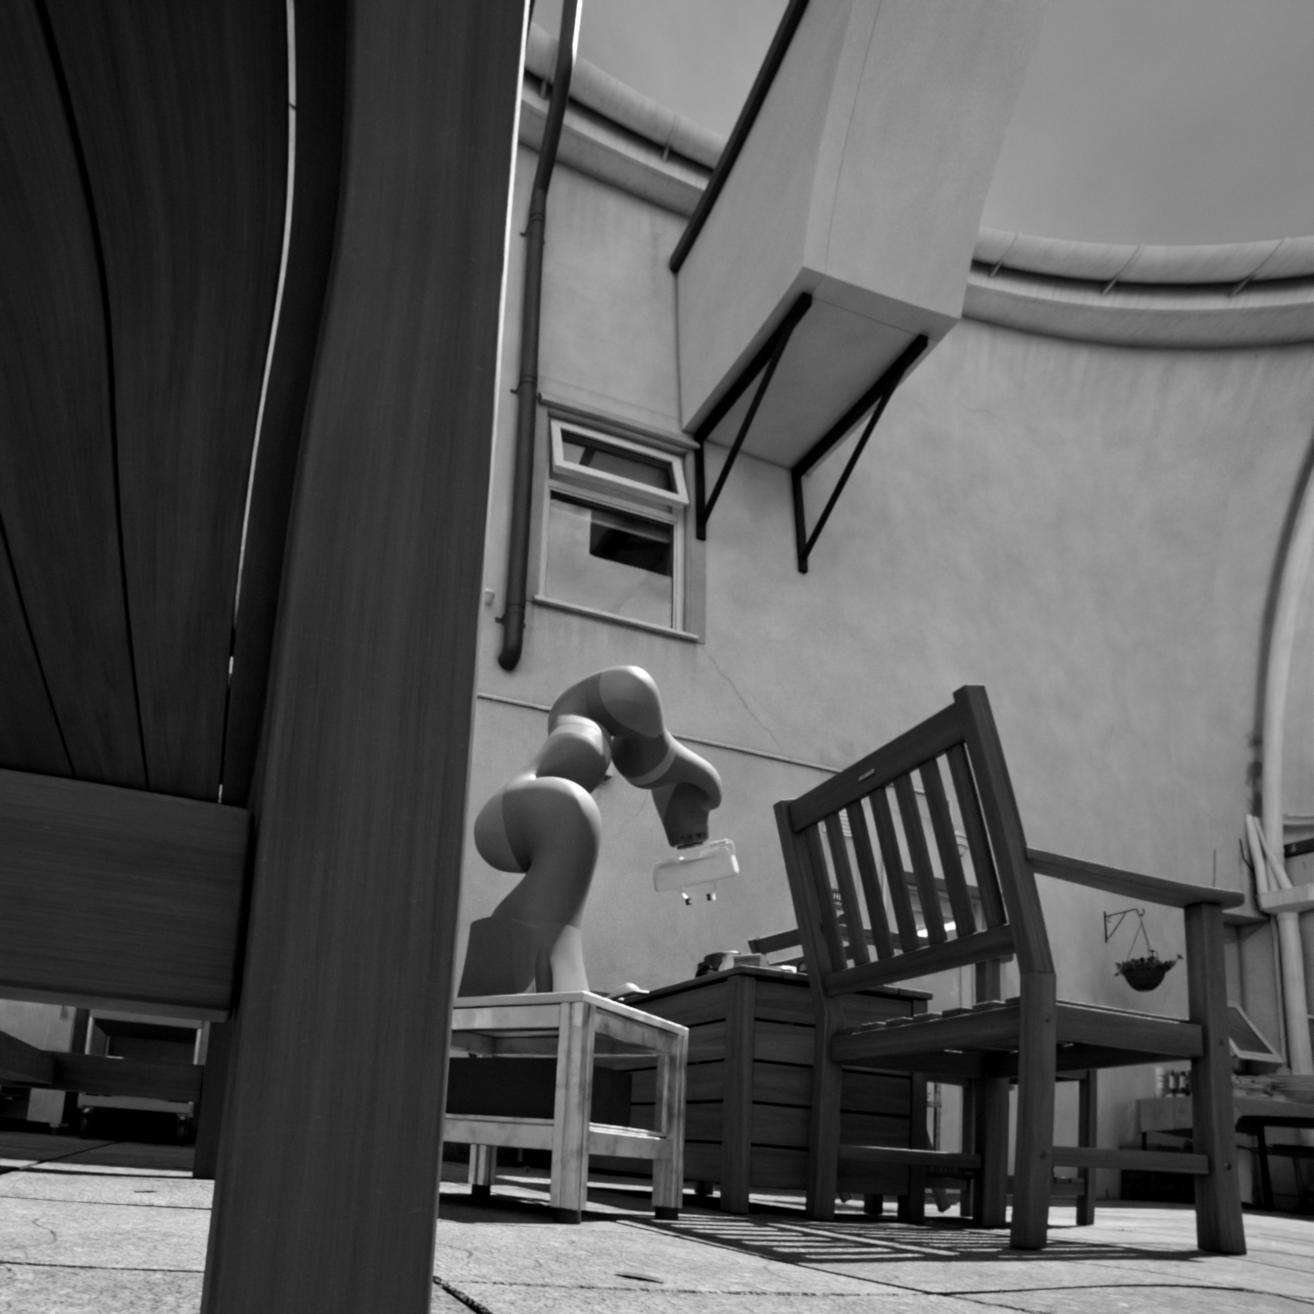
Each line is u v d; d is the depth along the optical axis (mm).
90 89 529
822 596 5737
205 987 287
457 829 300
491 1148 1814
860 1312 658
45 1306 468
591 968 4991
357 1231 275
